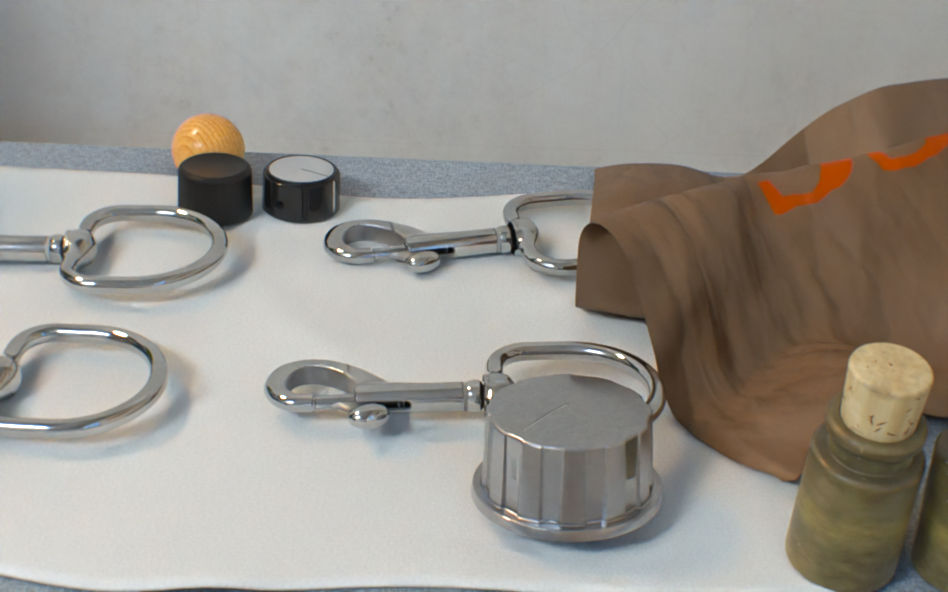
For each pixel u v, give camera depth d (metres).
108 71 0.827
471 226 0.738
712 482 0.593
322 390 0.627
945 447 0.542
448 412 0.618
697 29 0.821
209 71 0.828
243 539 0.552
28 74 0.827
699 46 0.825
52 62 0.825
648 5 0.815
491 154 0.850
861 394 0.513
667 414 0.626
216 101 0.835
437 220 0.741
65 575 0.533
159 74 0.828
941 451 0.540
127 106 0.836
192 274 0.667
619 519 0.549
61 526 0.553
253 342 0.651
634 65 0.829
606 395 0.565
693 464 0.601
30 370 0.628
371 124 0.842
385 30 0.819
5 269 0.688
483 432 0.609
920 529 0.555
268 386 0.607
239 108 0.837
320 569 0.542
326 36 0.820
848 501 0.526
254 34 0.819
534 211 0.753
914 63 0.831
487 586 0.539
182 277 0.665
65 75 0.828
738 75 0.833
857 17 0.820
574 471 0.539
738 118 0.843
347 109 0.838
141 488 0.572
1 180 0.751
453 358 0.649
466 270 0.707
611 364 0.626
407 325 0.668
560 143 0.848
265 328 0.658
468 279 0.701
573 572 0.547
